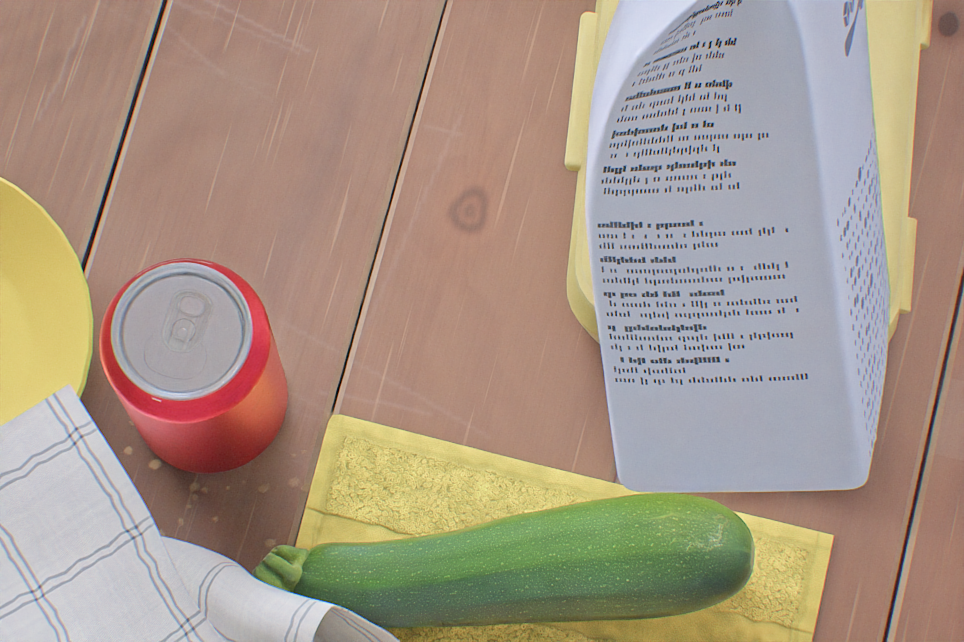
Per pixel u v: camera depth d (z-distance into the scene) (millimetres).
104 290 1112
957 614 1077
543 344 1106
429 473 1087
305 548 1050
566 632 1070
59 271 1086
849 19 644
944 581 1080
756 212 632
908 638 1074
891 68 1060
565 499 1085
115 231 1119
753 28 609
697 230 638
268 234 1118
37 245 1092
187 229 1119
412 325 1108
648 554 1024
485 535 1041
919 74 1139
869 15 1066
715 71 618
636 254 646
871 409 685
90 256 1118
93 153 1128
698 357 661
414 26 1143
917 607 1077
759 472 679
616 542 1027
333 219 1120
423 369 1103
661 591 1027
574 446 1095
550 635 1070
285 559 1050
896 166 1051
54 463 1058
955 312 1122
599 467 1092
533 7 1146
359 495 1084
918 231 1120
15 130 1130
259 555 1082
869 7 1066
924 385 1103
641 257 647
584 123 1074
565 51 1141
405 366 1104
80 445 1062
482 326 1108
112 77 1137
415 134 1131
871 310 679
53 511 1060
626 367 668
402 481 1086
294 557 1048
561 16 1145
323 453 1089
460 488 1085
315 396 1100
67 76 1137
